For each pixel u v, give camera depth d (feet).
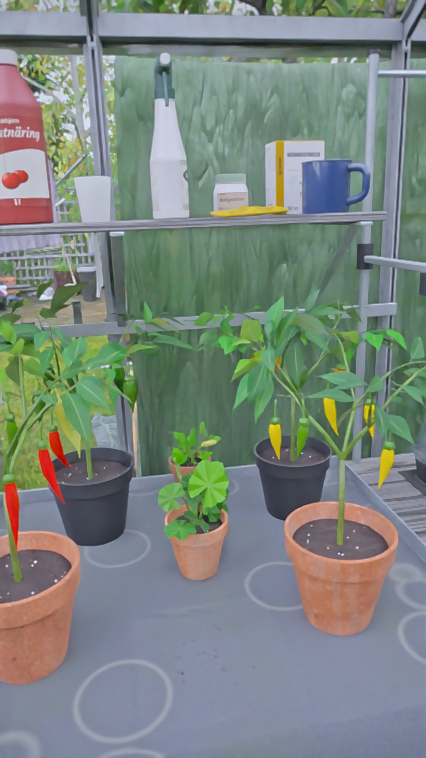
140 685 2.202
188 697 2.141
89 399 1.774
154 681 2.219
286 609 2.593
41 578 2.266
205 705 2.104
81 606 2.668
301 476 3.165
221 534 2.746
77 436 1.784
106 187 2.720
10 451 1.958
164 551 3.081
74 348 1.907
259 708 2.080
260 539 3.156
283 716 2.043
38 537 2.470
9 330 2.256
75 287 3.199
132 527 3.334
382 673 2.216
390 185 3.701
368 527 2.570
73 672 2.281
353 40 3.388
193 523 2.635
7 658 2.144
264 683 2.189
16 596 2.164
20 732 2.020
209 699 2.130
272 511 3.369
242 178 3.109
